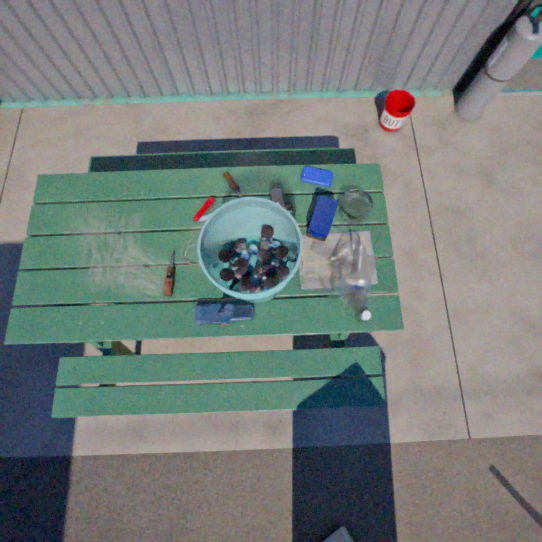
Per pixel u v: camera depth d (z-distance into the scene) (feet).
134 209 3.811
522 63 5.690
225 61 6.444
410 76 6.931
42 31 5.630
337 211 3.832
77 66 6.384
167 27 5.673
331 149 5.189
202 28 5.745
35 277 3.561
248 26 5.748
